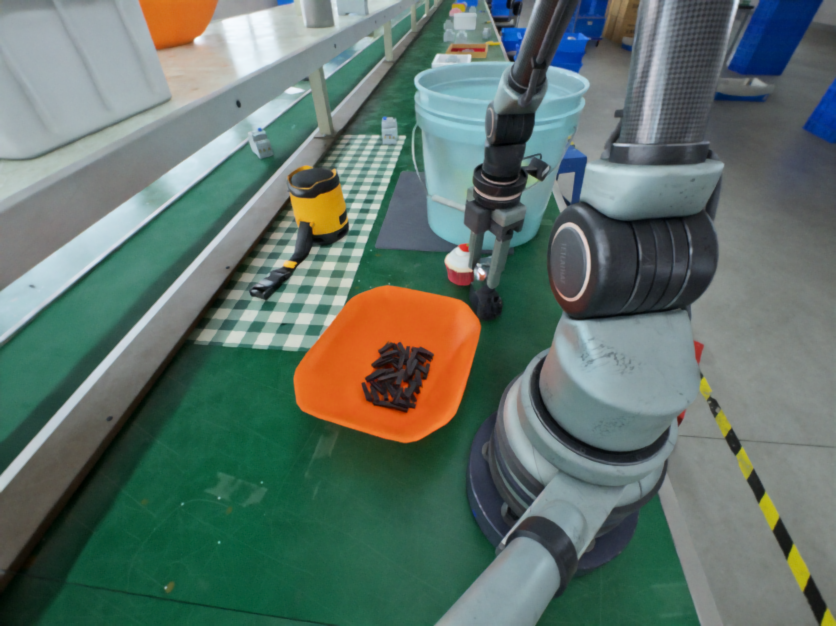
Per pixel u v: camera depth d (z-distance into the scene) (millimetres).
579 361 223
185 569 358
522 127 388
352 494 408
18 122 245
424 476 421
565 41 3099
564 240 225
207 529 384
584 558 321
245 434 463
